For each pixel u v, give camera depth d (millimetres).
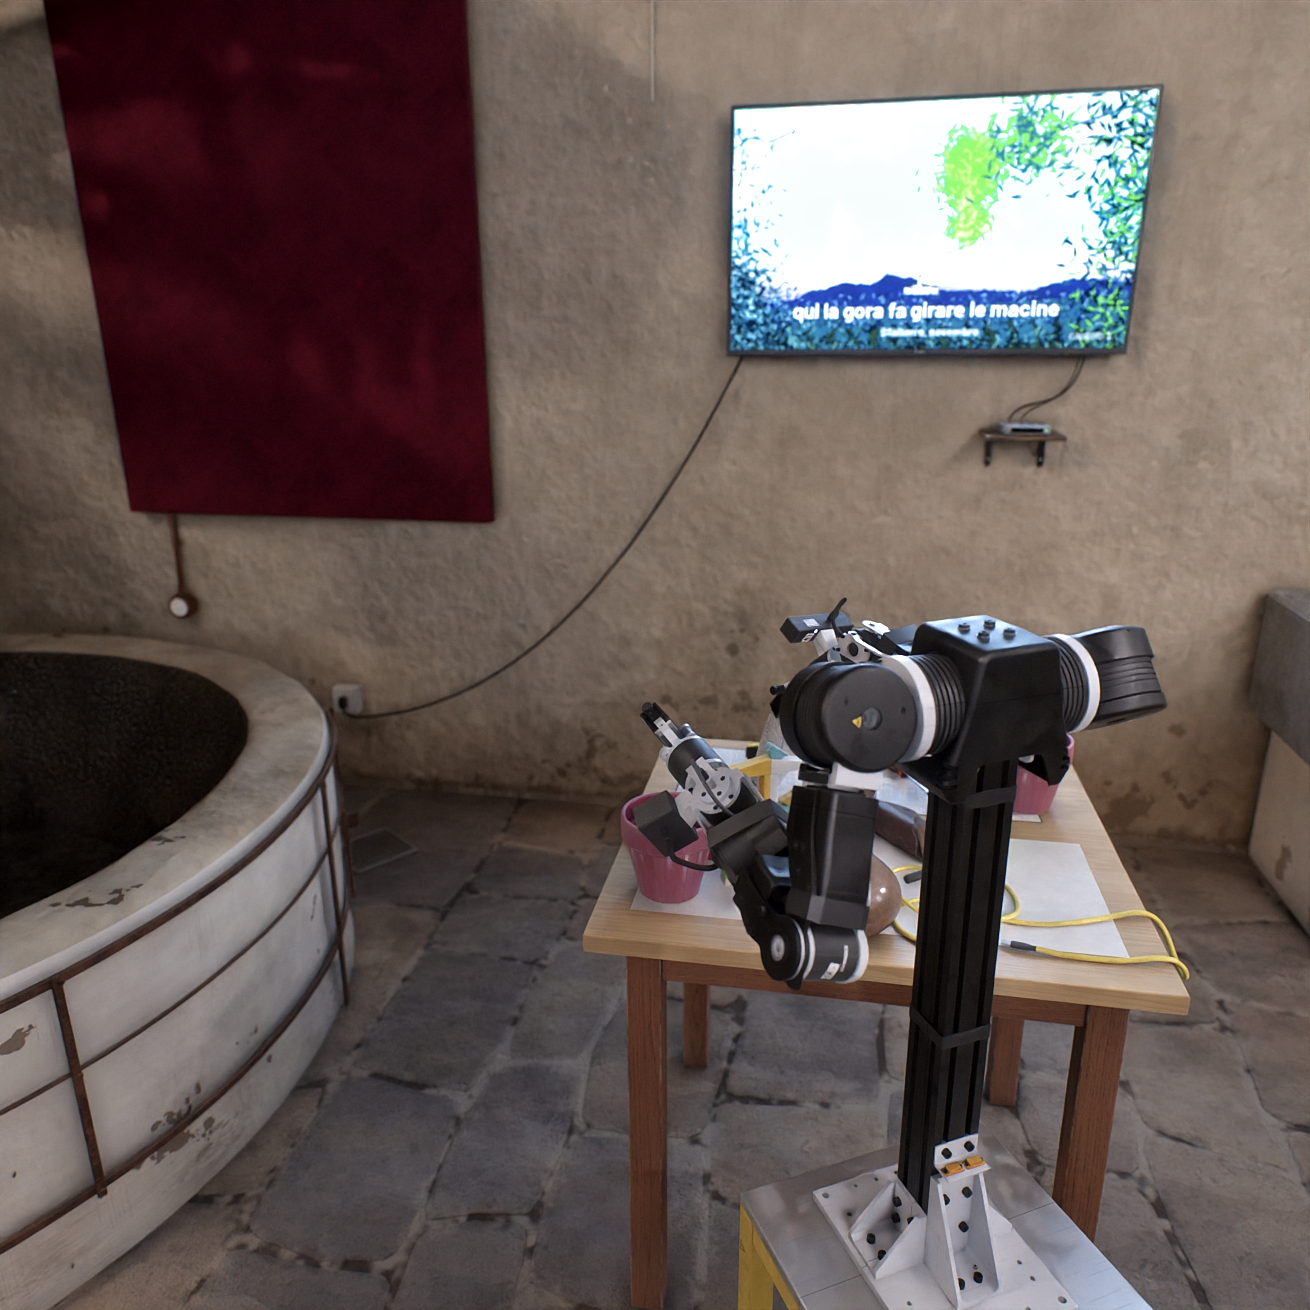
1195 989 2458
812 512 3012
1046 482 2871
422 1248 1790
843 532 3013
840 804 936
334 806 2488
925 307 2721
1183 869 2986
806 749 975
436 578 3293
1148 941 1400
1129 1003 1304
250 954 1991
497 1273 1741
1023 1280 1182
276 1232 1824
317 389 3105
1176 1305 1683
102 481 3404
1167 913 2775
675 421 3004
